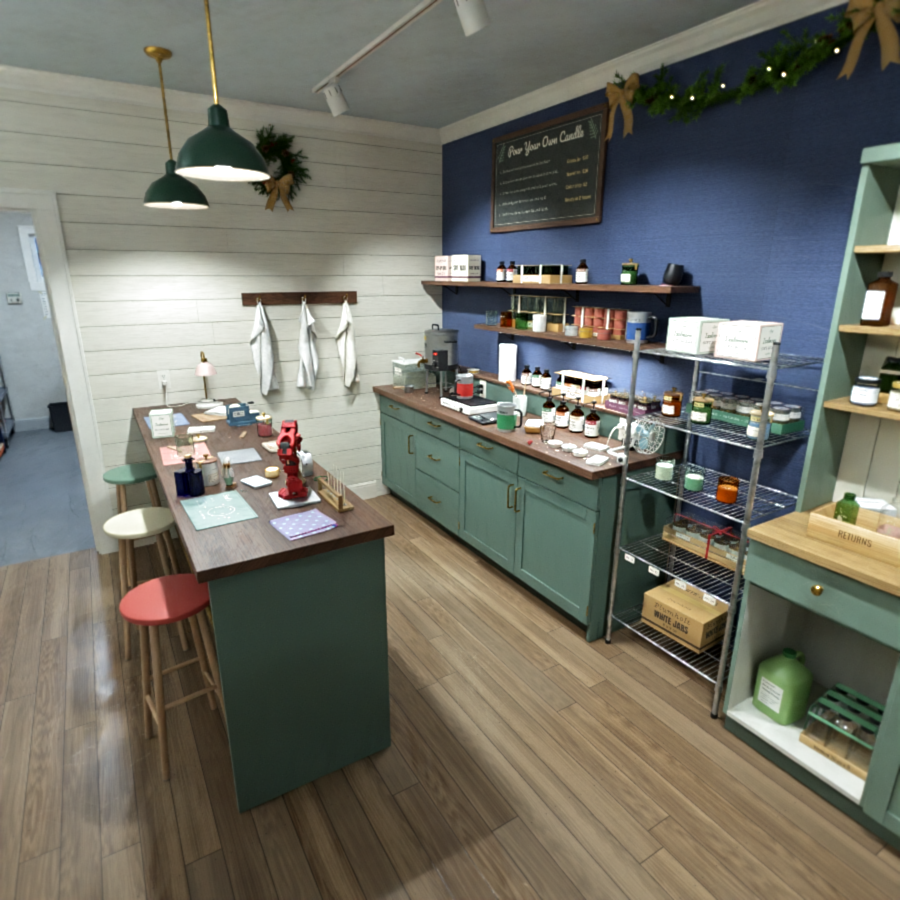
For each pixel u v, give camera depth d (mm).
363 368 4314
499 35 2479
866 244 1896
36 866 1751
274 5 2205
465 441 3467
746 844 1823
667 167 2664
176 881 1708
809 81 2116
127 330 3459
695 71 2480
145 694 2161
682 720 2328
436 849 1805
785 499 2316
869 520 1941
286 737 1942
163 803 1959
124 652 2737
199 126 3388
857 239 1860
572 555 2800
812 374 2260
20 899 1659
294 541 1805
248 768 1895
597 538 2652
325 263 3971
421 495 4080
